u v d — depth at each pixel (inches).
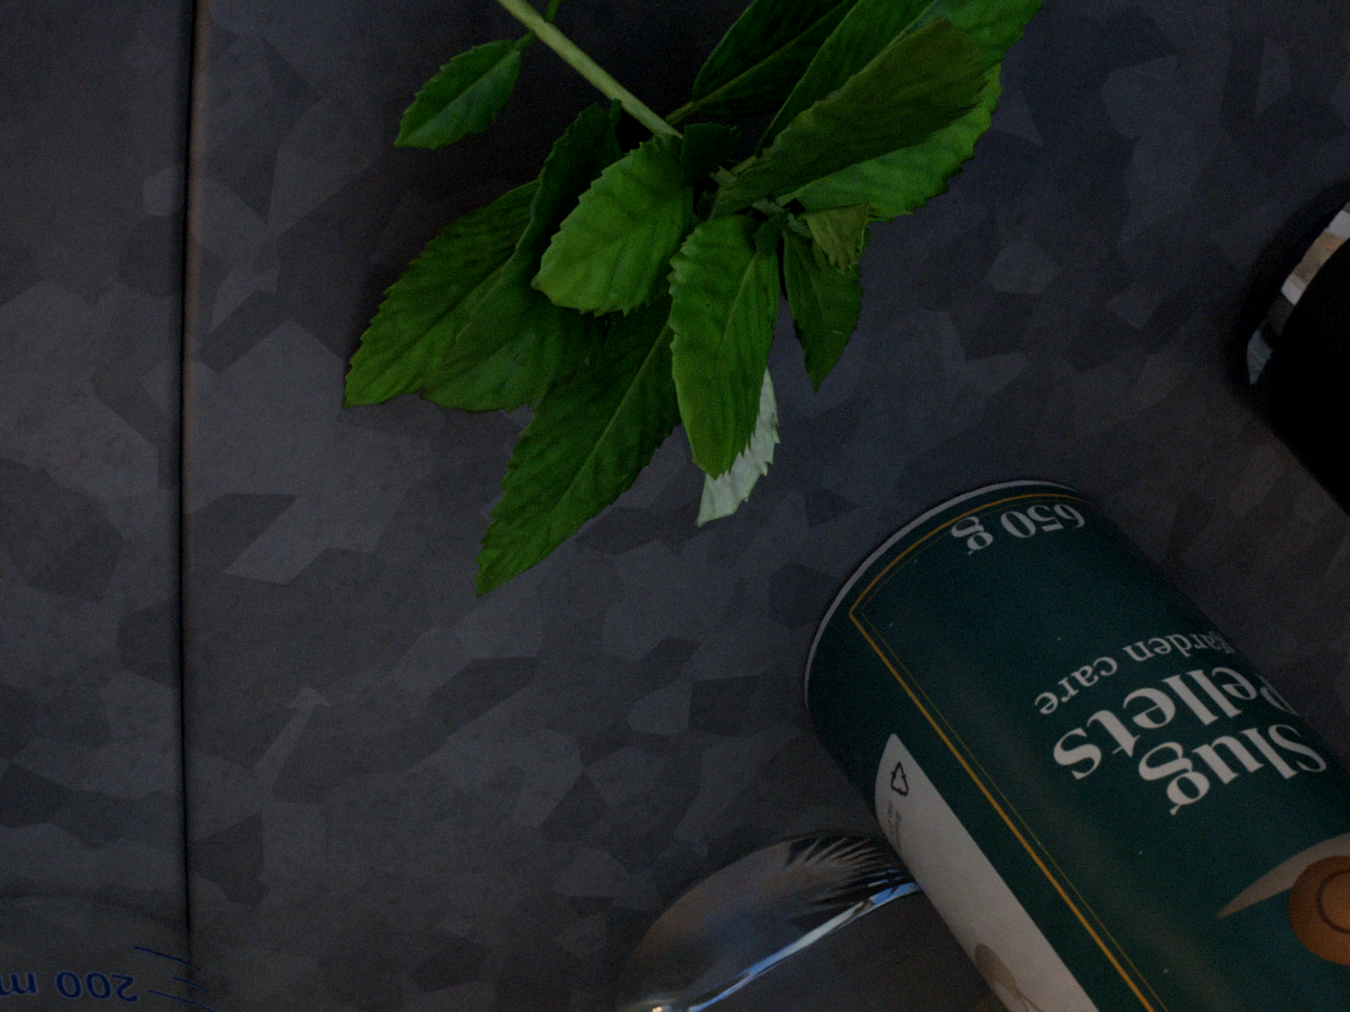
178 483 11.03
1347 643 17.75
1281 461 15.45
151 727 12.01
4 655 11.15
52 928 12.72
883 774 13.29
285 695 12.33
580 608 12.99
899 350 12.78
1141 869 11.08
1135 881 11.07
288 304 10.56
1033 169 12.29
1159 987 10.63
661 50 10.57
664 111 10.83
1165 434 14.55
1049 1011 11.47
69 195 9.55
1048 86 11.91
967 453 13.70
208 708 12.12
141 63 9.29
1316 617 17.19
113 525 10.94
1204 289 13.73
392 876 13.87
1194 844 10.99
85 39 9.07
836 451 13.12
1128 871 11.13
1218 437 14.87
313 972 14.17
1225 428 14.84
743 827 15.29
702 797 14.83
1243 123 12.85
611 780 14.24
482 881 14.33
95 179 9.57
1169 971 10.62
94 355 10.20
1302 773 11.35
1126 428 14.30
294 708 12.44
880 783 13.36
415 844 13.76
